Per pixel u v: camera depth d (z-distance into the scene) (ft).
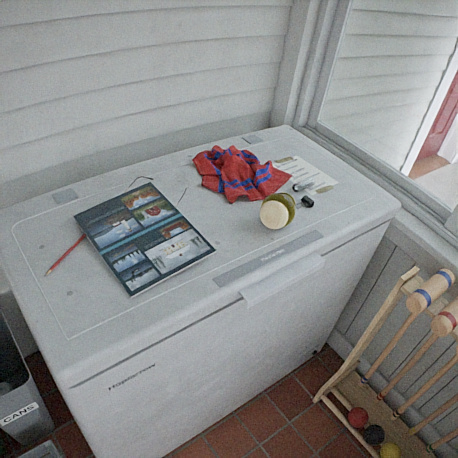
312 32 3.894
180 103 3.940
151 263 2.635
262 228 3.061
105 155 3.837
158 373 2.847
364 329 5.157
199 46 3.553
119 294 2.501
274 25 3.838
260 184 3.346
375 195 3.579
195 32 3.392
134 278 2.558
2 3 2.324
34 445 4.447
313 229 3.128
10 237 2.728
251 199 3.282
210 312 2.666
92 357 2.203
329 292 4.014
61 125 3.284
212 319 2.786
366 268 4.690
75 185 3.186
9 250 2.646
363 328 5.165
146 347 2.525
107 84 3.268
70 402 2.454
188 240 2.769
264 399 5.197
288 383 5.385
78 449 4.497
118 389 2.638
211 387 3.766
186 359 2.977
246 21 3.618
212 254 2.817
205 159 3.469
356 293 5.010
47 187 3.650
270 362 4.410
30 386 3.601
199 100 4.055
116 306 2.439
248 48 3.892
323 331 4.946
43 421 4.234
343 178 3.701
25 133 3.121
